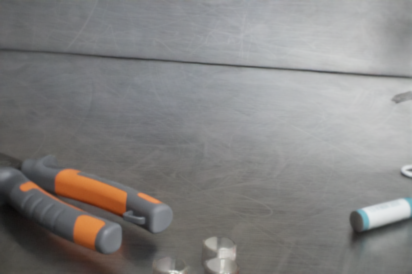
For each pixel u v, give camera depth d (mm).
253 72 955
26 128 776
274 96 891
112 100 852
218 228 633
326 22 954
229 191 689
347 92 916
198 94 882
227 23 956
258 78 938
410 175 732
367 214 637
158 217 601
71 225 579
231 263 565
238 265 562
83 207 649
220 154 752
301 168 737
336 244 623
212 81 920
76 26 960
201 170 720
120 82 899
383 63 968
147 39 964
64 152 735
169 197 673
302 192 696
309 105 874
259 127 813
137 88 887
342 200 687
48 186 651
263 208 666
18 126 779
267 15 953
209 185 696
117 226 575
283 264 594
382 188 712
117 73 924
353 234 638
